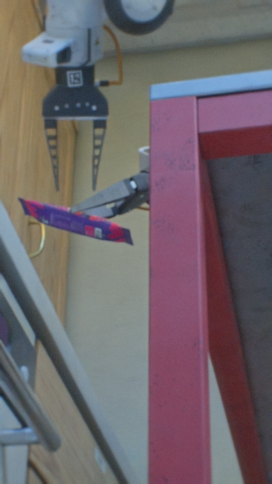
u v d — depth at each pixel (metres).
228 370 1.089
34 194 2.318
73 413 1.288
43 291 1.129
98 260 2.619
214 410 2.332
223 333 1.011
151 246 0.680
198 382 0.618
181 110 0.739
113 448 1.507
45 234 2.380
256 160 0.815
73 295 2.575
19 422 1.041
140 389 2.396
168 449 0.598
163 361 0.631
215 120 0.730
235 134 0.726
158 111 0.743
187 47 2.967
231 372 1.094
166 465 0.593
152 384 0.624
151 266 0.671
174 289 0.658
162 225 0.687
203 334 0.644
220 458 2.266
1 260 1.008
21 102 2.266
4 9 2.153
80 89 1.415
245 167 0.824
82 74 1.394
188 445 0.597
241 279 0.988
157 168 0.715
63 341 1.214
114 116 2.877
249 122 0.722
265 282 0.992
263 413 1.295
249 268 0.969
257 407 1.277
